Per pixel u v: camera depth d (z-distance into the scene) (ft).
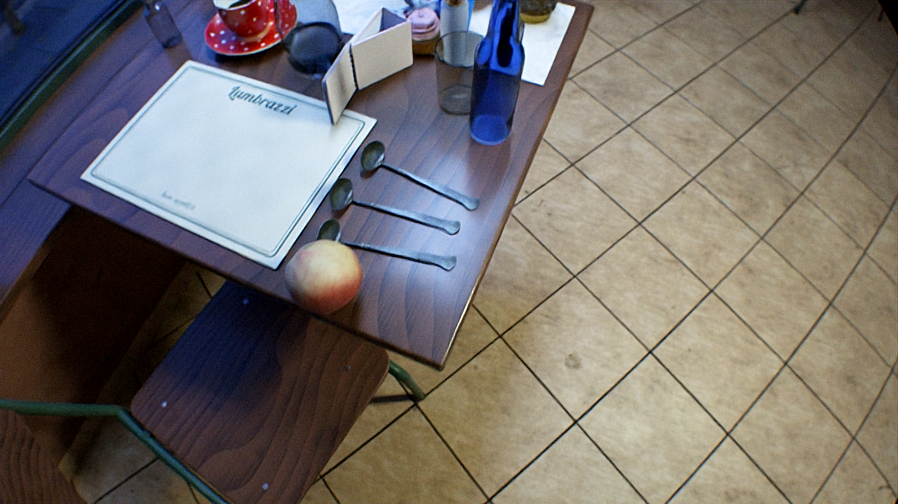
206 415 2.394
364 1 2.439
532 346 4.067
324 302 1.461
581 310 4.214
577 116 5.273
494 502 3.510
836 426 3.671
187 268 4.252
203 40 2.343
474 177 1.908
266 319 2.637
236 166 1.932
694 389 3.873
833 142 5.153
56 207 2.334
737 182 4.856
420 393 3.433
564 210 4.698
